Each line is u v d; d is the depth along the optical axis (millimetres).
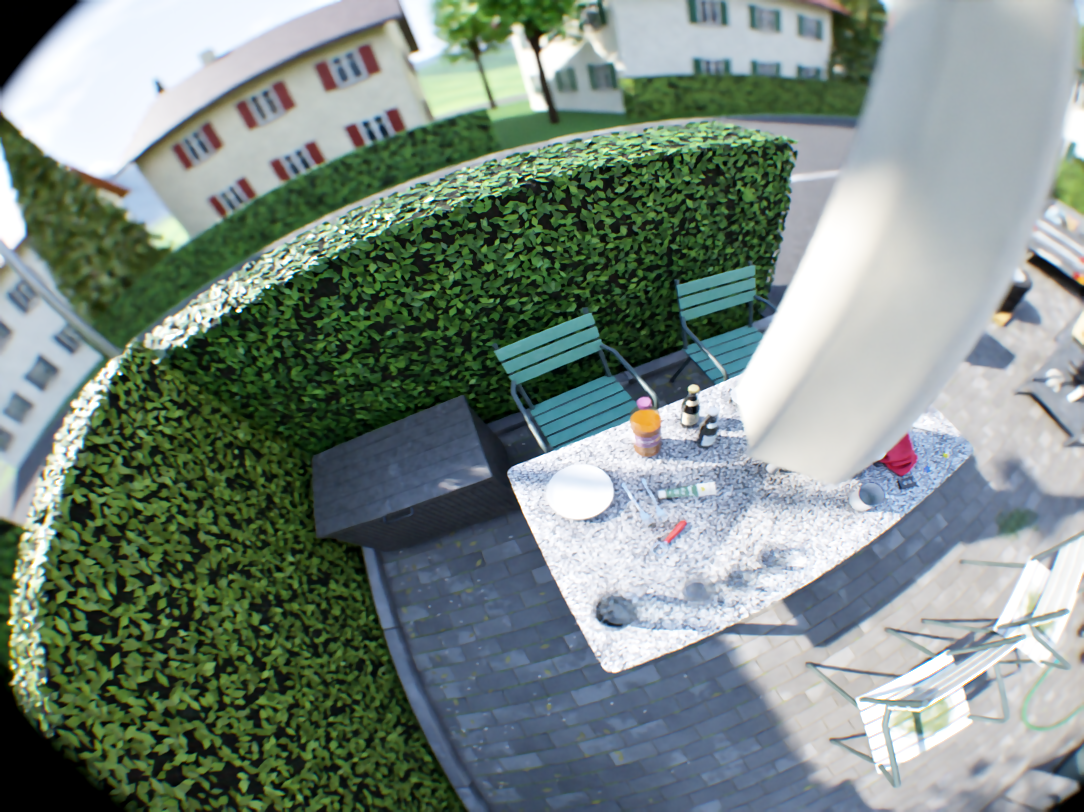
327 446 1801
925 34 118
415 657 1348
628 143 1408
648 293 1855
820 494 980
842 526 901
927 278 290
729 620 798
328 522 1329
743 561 901
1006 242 203
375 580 1588
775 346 609
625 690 1184
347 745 684
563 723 1096
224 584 791
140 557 538
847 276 371
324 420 1636
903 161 228
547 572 1609
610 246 1513
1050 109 86
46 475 447
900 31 141
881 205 282
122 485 591
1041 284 2332
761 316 2527
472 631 1437
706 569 906
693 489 1058
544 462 1203
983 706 628
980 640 888
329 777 487
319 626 1088
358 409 1683
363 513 1344
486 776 895
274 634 846
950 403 1783
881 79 205
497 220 1227
